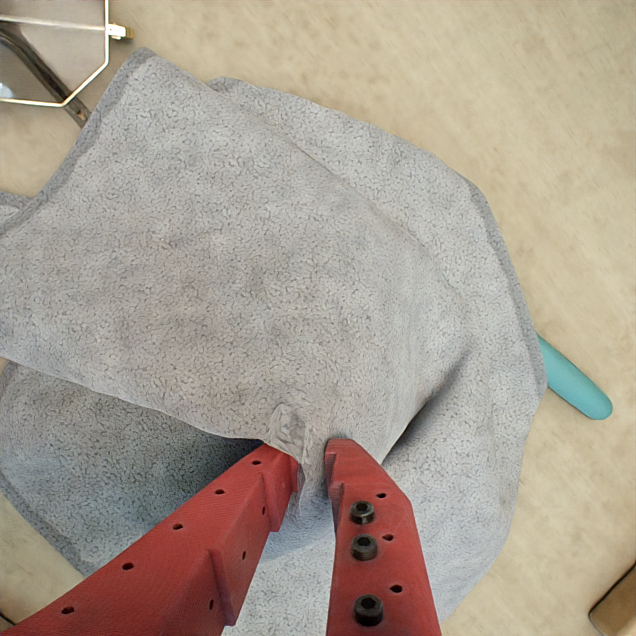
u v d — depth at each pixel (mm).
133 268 155
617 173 213
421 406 189
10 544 179
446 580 194
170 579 86
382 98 192
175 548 92
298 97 176
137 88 167
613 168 212
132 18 174
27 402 165
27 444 160
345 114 177
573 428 218
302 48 185
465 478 173
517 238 206
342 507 99
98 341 143
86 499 181
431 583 194
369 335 143
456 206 185
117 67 174
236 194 160
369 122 192
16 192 171
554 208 209
